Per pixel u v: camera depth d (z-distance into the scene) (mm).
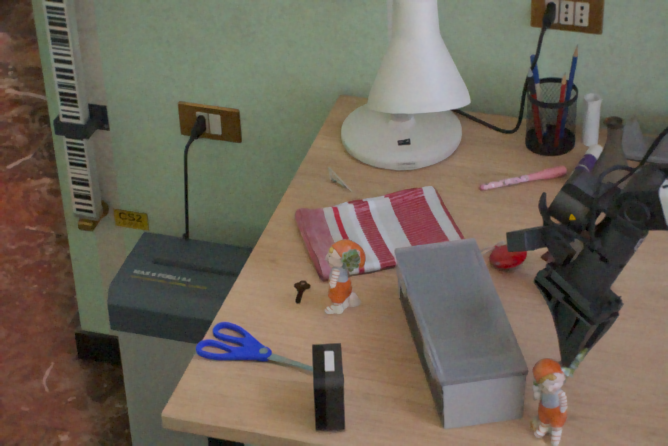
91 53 3261
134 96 3290
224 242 3430
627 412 2431
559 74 3004
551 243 2335
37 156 4323
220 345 2556
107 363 3695
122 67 3259
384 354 2543
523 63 3012
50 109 3365
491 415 2413
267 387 2494
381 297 2648
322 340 2572
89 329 3670
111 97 3306
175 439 3400
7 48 4740
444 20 3008
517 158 2932
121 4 3180
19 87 4581
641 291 2642
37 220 4110
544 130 2970
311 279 2688
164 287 3225
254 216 3372
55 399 3610
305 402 2466
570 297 2313
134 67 3251
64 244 4032
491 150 2954
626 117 2909
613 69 2970
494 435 2402
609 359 2521
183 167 3353
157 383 3328
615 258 2274
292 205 2845
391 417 2436
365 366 2523
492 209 2819
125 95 3294
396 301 2640
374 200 2815
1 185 4228
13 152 4340
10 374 3677
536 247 2320
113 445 3496
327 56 3117
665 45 2918
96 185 3379
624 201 2216
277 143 3257
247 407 2462
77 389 3633
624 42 2935
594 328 2301
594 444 2383
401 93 2508
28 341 3760
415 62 2511
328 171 2889
